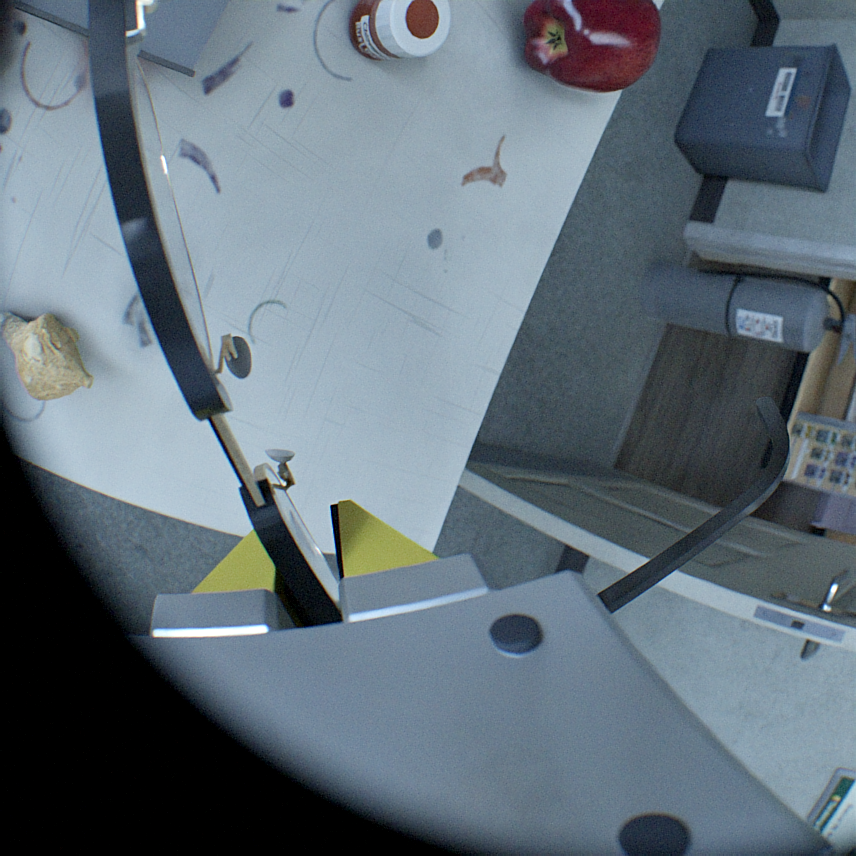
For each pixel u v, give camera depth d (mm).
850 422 3375
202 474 204
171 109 193
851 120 2282
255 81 226
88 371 159
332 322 270
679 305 2066
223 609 57
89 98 158
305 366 257
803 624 767
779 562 1140
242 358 82
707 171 2346
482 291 355
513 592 65
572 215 1813
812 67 2092
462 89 328
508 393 1645
